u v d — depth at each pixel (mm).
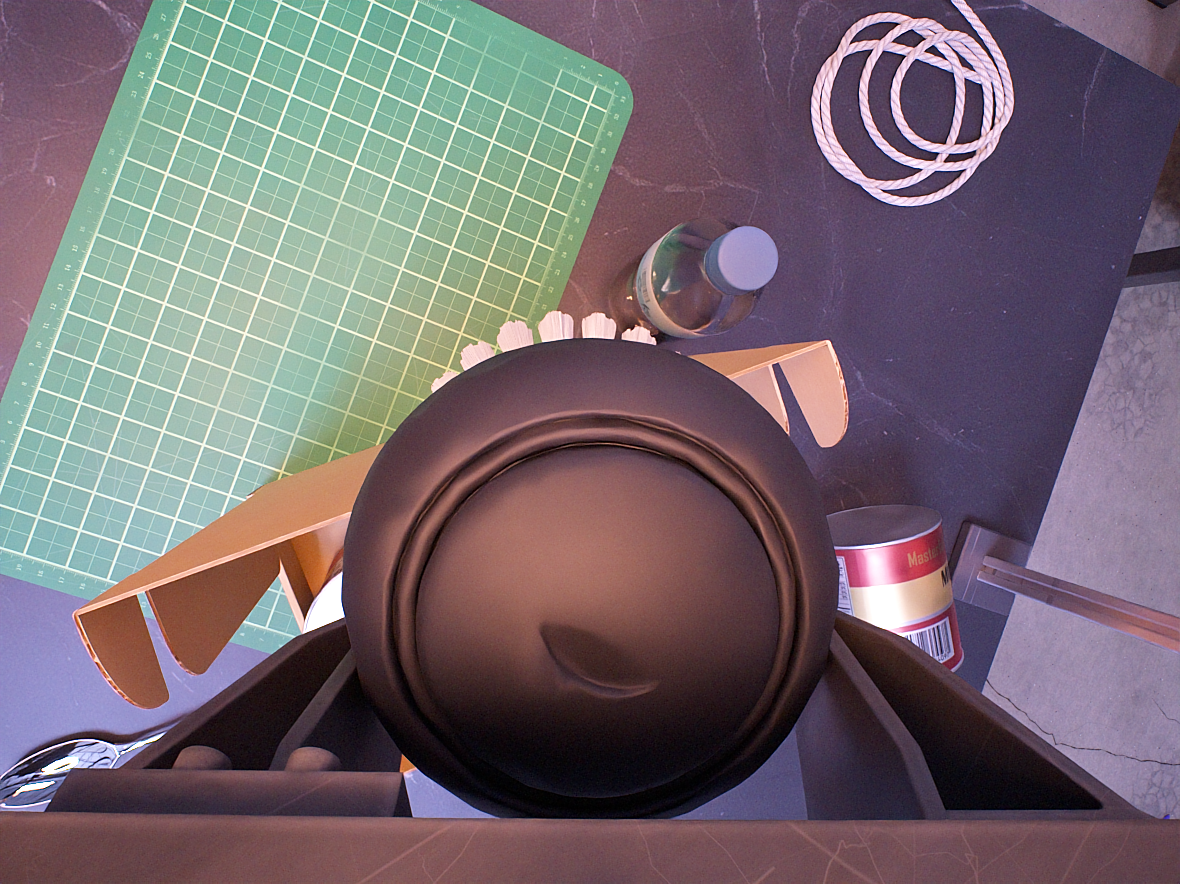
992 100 583
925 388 600
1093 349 627
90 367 484
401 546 84
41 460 482
